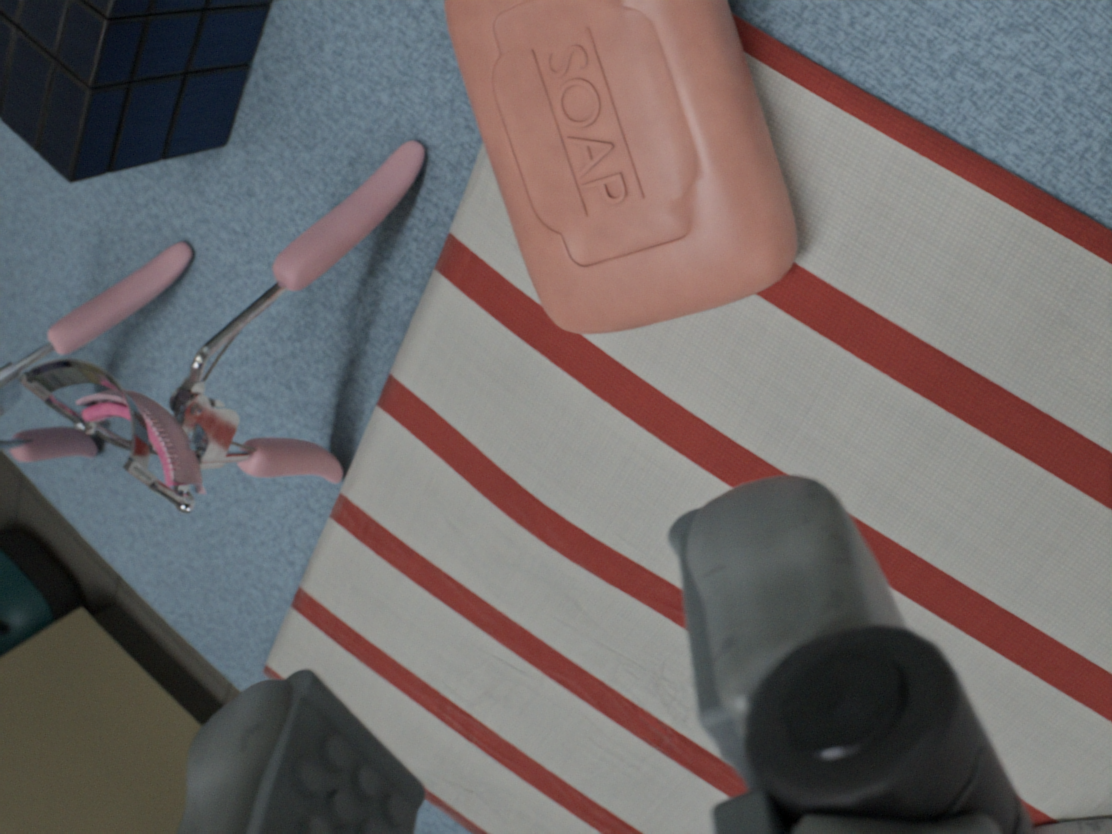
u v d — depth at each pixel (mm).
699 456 277
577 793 331
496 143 234
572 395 282
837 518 77
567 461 288
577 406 283
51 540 1832
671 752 313
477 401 291
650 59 218
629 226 230
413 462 305
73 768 1471
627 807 327
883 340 253
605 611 302
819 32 235
